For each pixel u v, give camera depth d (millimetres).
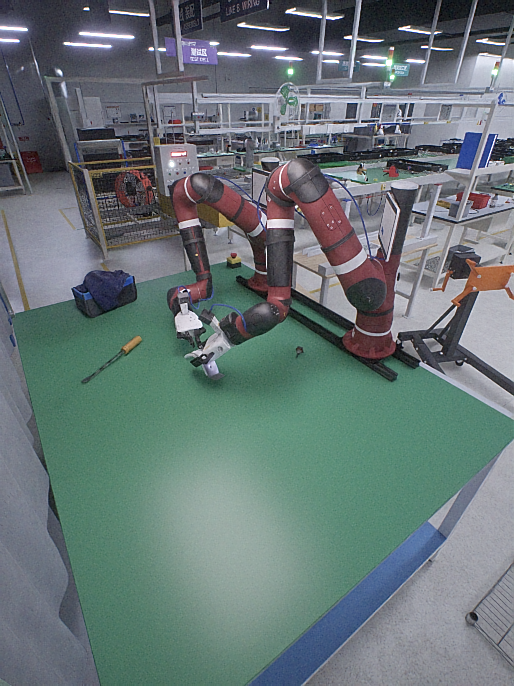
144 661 653
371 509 899
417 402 1218
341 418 1157
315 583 760
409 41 12193
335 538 839
